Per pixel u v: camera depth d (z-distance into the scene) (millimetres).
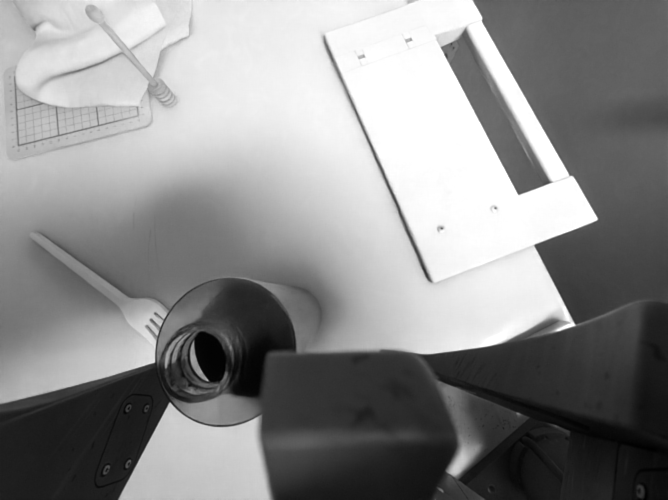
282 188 310
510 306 280
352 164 312
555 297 280
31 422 66
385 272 290
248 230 303
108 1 323
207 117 329
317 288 290
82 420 80
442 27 330
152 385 112
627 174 582
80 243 307
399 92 316
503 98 318
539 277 284
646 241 593
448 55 974
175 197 313
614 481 66
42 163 326
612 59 537
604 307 745
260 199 309
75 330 290
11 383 283
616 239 651
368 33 331
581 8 555
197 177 316
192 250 301
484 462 240
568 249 788
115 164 322
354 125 321
